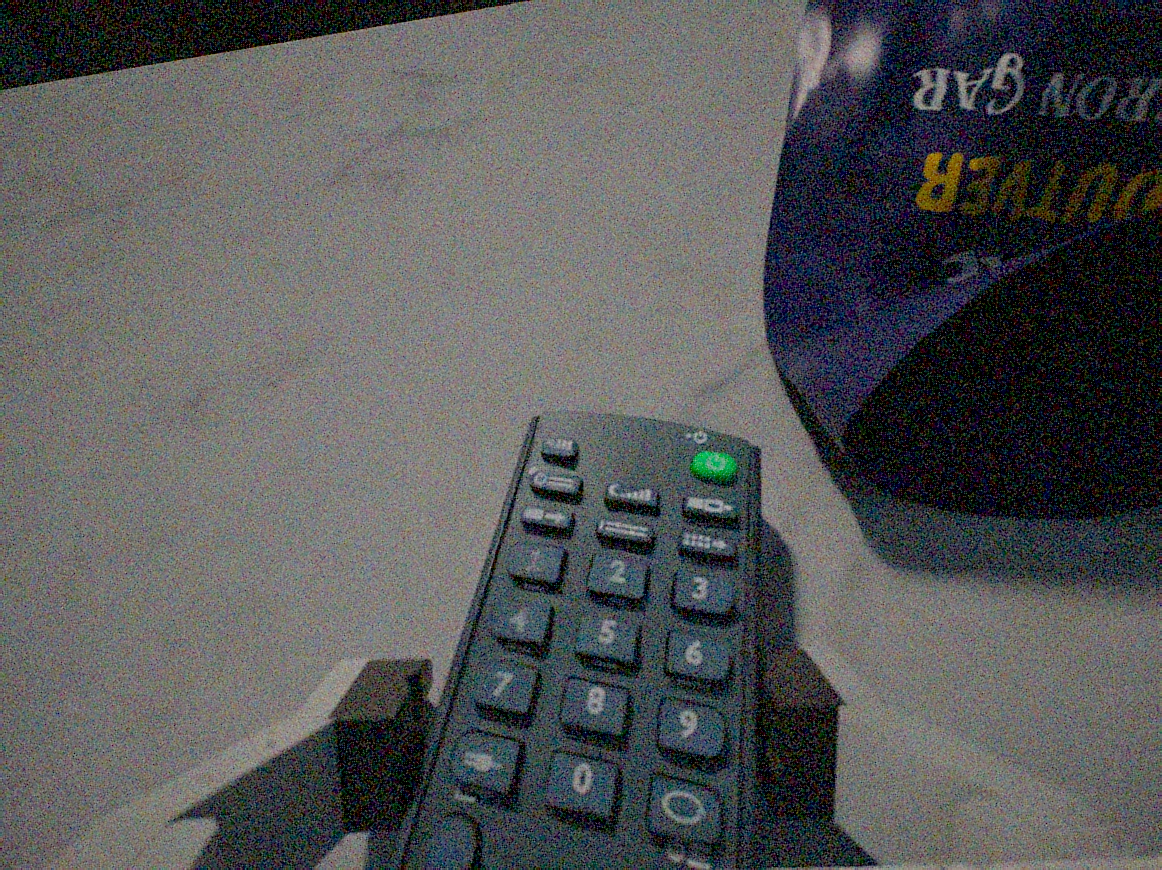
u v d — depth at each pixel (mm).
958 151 131
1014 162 132
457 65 231
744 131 191
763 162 181
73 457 134
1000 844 50
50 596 115
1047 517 108
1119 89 125
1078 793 86
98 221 187
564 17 250
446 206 179
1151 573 103
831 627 102
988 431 121
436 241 170
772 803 77
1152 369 115
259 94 229
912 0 132
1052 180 134
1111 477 109
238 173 198
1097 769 88
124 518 124
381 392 139
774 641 101
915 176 134
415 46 244
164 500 126
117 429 138
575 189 179
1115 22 119
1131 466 108
